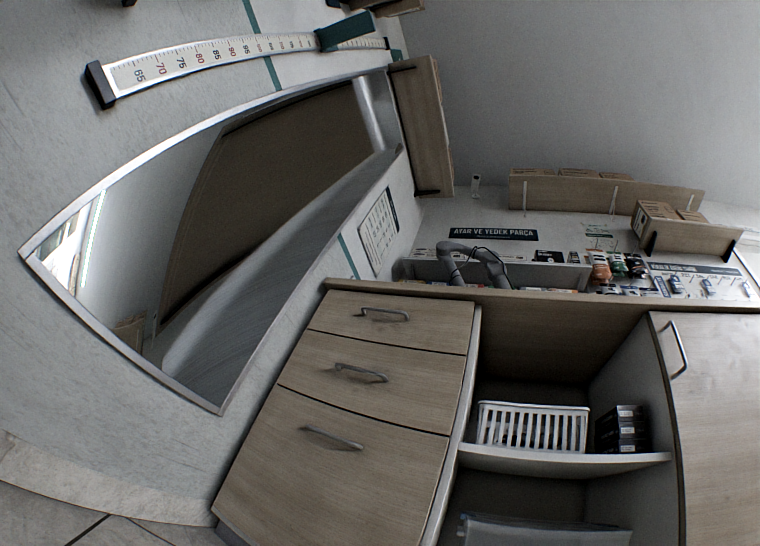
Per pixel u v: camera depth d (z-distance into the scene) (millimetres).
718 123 846
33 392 147
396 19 1333
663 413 325
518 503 593
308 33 631
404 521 334
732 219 1020
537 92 1461
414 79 1246
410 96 1330
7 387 111
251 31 459
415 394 524
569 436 541
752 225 889
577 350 679
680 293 878
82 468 185
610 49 1000
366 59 1028
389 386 553
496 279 972
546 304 594
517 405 534
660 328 423
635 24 787
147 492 282
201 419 444
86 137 216
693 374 314
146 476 292
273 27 517
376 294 777
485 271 1272
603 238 1355
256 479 430
